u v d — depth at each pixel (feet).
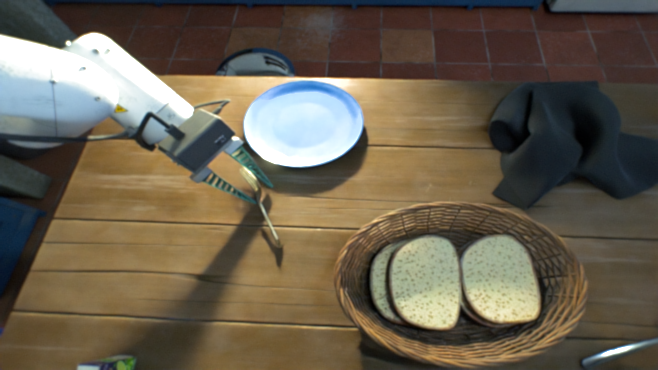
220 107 1.557
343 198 1.792
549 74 5.259
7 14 4.230
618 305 1.534
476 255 1.531
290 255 1.667
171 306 1.576
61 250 1.704
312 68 5.423
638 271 1.596
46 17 4.461
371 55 5.516
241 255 1.672
